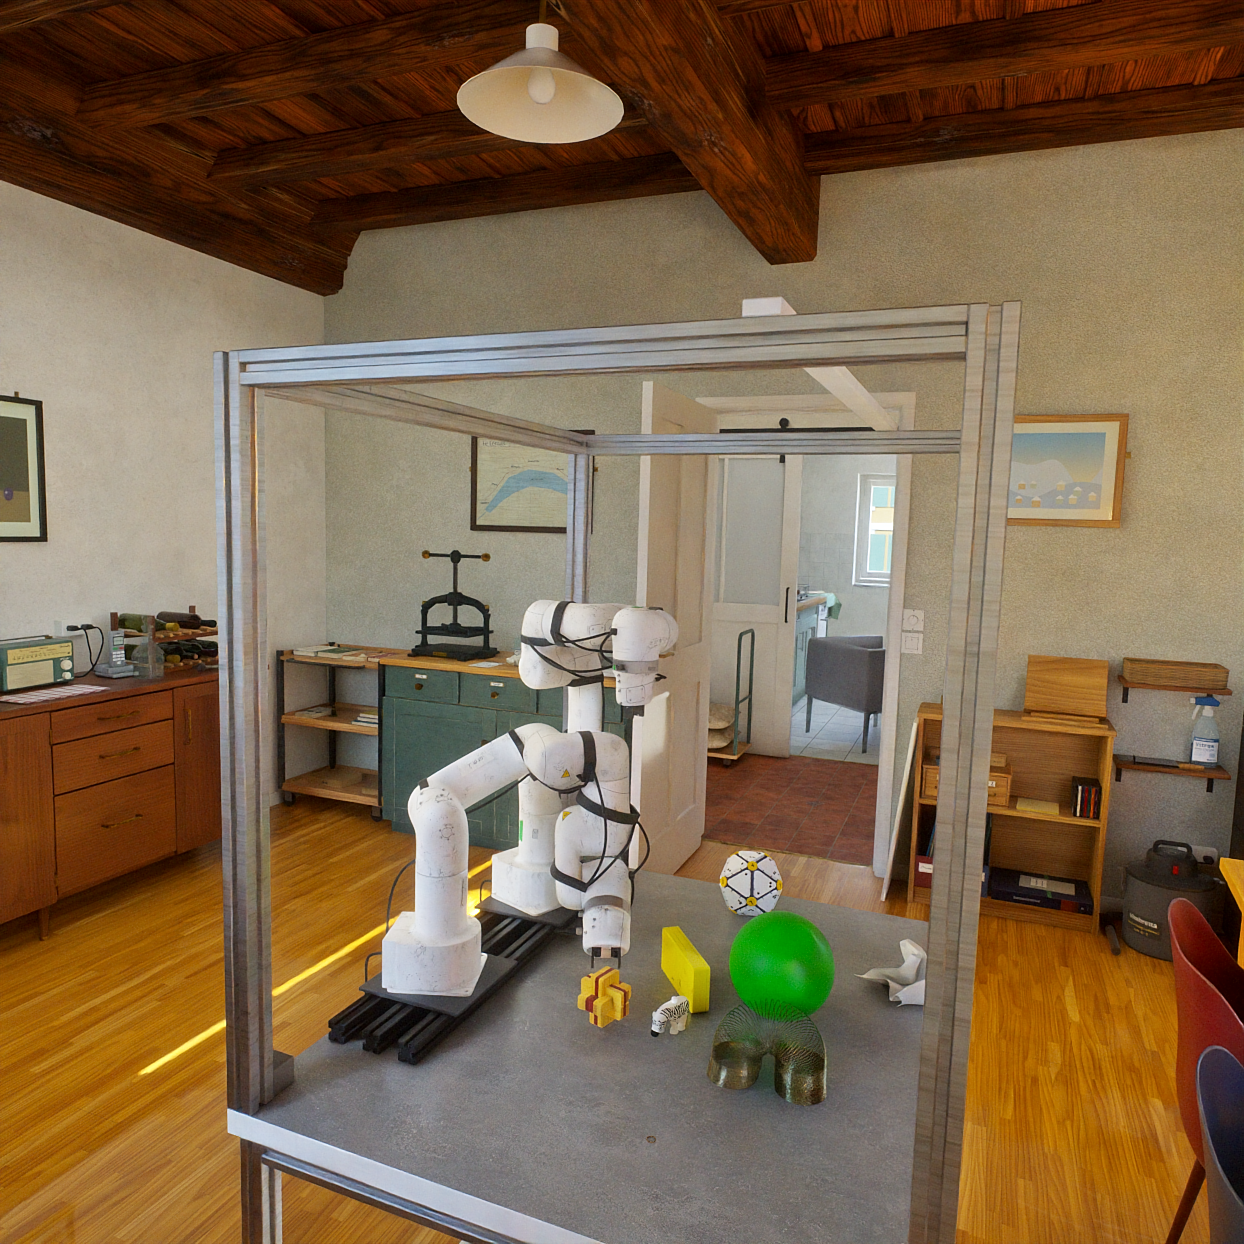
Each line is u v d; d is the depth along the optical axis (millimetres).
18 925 3293
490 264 4471
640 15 2054
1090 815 3462
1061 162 3505
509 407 4498
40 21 2627
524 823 1679
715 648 6134
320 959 3105
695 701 4124
